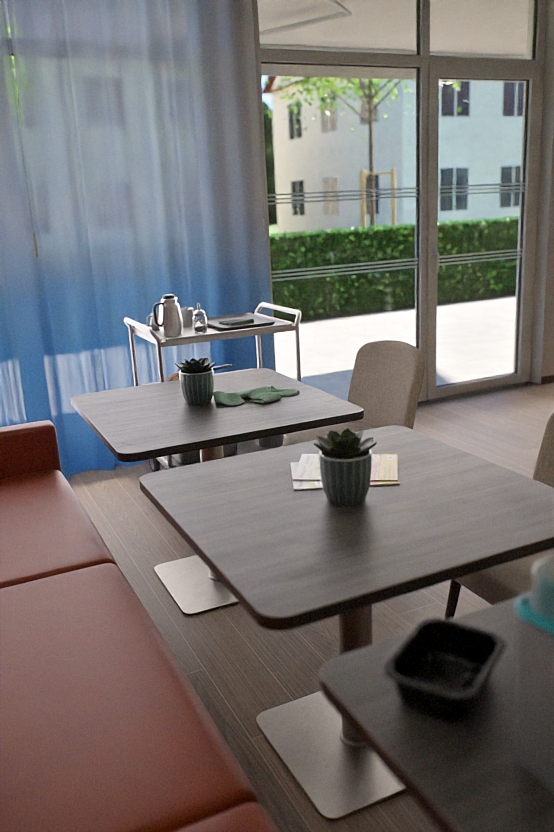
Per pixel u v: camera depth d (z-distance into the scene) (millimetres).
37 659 1806
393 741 1045
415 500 1867
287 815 1883
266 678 2430
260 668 2484
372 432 2425
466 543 1625
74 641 1871
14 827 1314
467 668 1195
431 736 1051
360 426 3458
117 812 1337
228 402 2842
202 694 2366
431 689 1056
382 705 1121
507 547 1597
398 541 1650
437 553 1586
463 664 1206
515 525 1700
